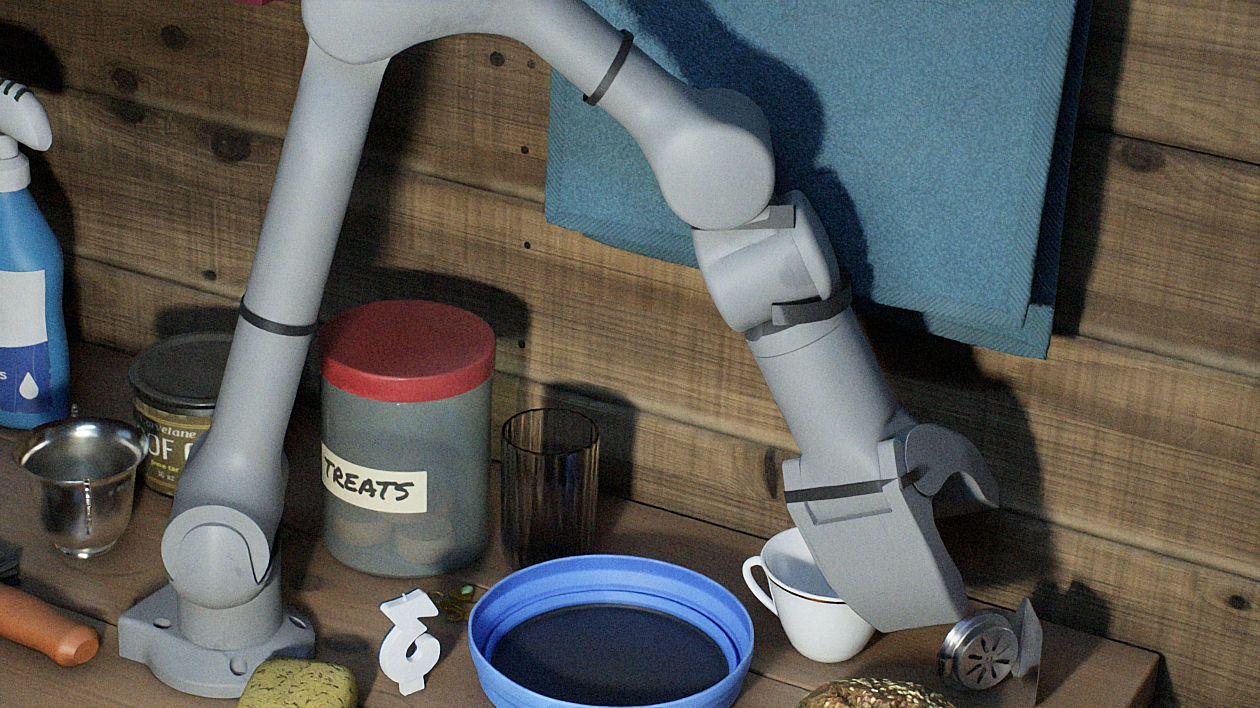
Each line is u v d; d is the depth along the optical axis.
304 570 1.787
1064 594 1.763
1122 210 1.641
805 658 1.716
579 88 1.520
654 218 1.670
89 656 1.664
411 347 1.753
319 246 1.552
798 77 1.594
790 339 1.559
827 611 1.669
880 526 1.587
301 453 1.932
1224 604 1.711
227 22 1.904
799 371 1.566
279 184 1.541
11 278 1.888
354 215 1.917
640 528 1.856
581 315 1.858
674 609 1.745
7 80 1.855
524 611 1.732
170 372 1.867
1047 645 1.743
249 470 1.609
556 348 1.878
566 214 1.695
